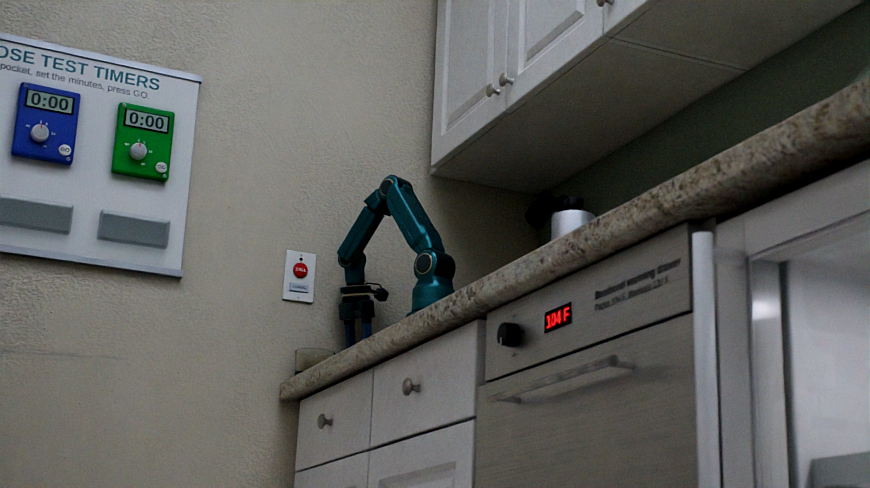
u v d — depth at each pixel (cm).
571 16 249.0
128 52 286.8
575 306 170.7
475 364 197.1
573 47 245.7
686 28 231.8
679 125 267.7
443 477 203.4
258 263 287.0
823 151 127.6
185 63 291.7
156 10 292.1
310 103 302.4
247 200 289.7
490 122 277.6
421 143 312.3
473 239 311.7
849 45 222.6
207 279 281.2
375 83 311.1
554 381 164.3
